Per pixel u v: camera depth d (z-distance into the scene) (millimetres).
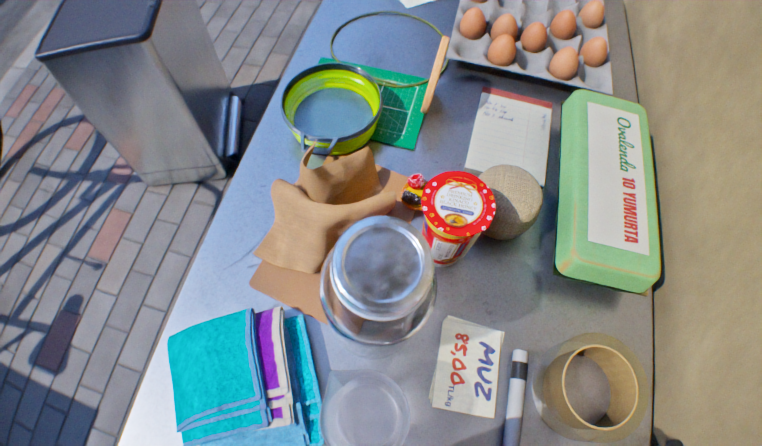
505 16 565
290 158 517
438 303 438
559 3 668
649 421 386
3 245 1310
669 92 521
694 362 370
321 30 625
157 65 951
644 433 381
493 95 560
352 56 600
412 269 269
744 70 364
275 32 1785
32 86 1656
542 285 449
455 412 391
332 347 416
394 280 265
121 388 1123
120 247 1318
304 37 617
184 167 1343
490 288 447
